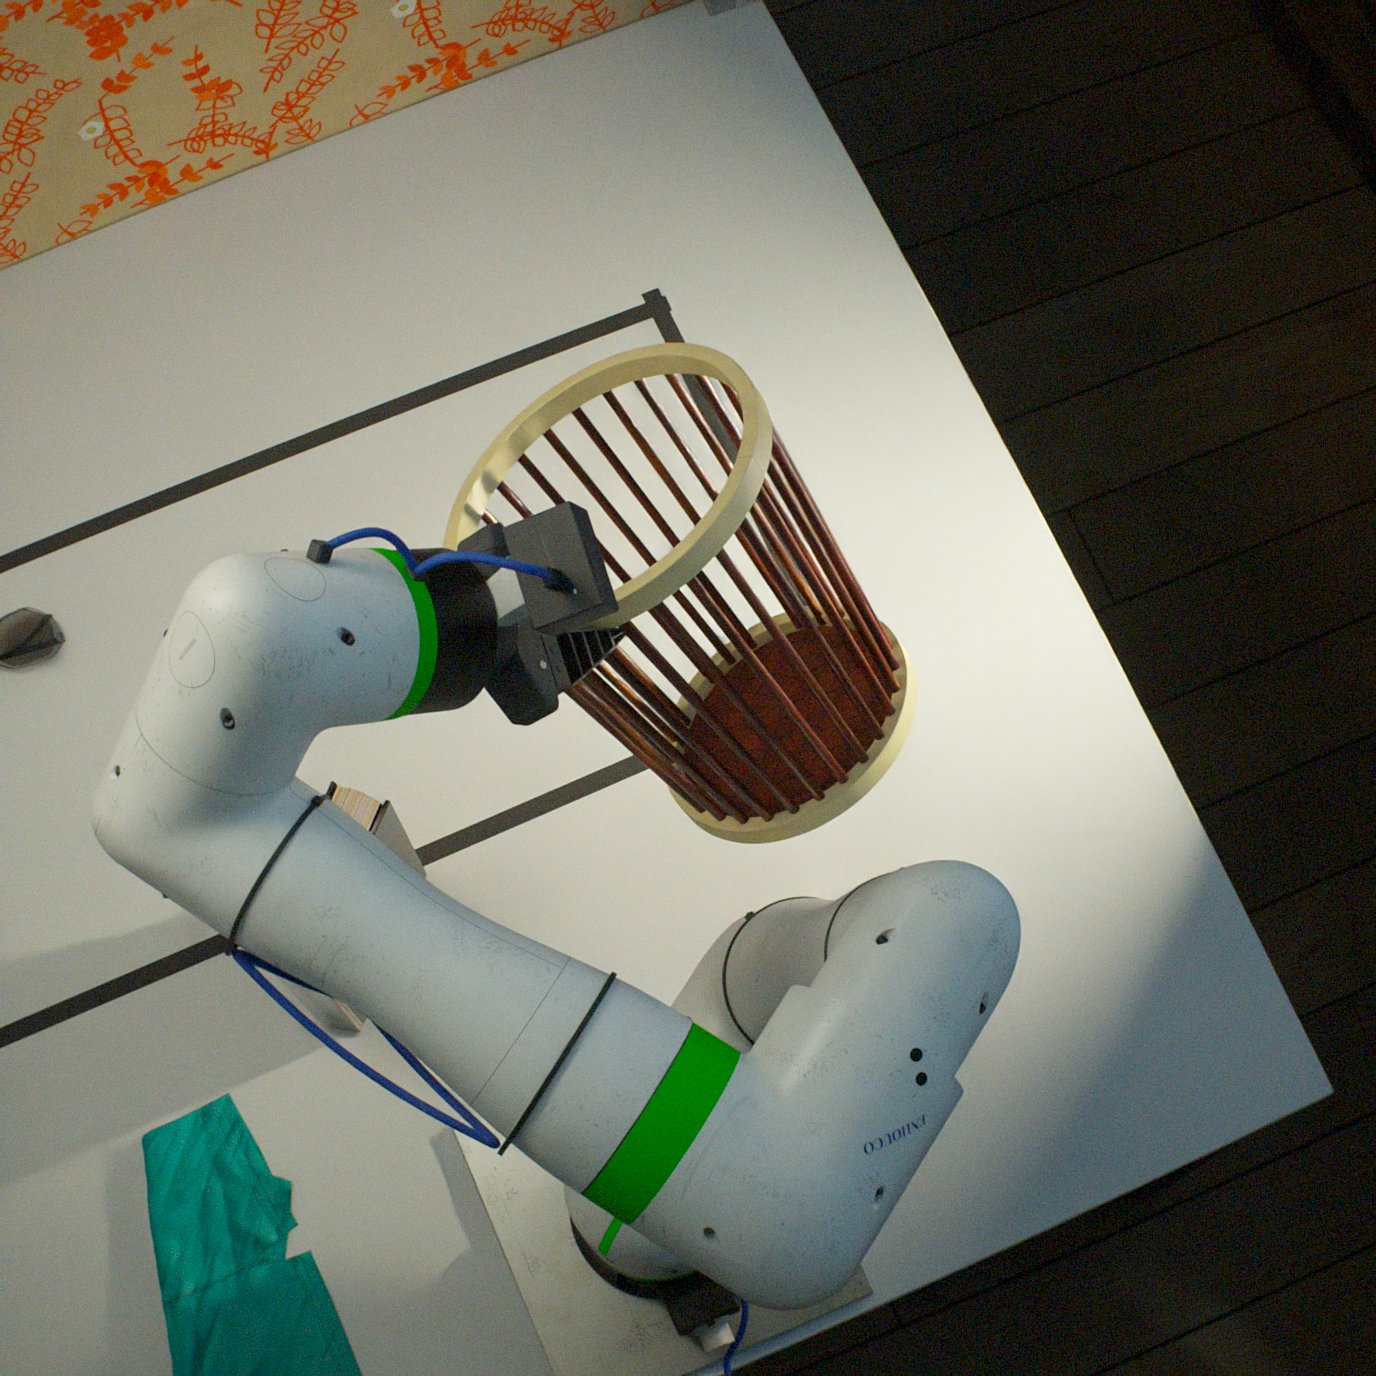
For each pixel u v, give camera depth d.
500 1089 1.288
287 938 1.296
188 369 2.189
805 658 1.774
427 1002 1.293
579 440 2.152
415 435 2.158
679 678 1.531
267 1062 1.960
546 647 1.417
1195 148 3.116
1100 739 2.041
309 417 2.168
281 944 1.299
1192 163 3.108
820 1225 1.277
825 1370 2.582
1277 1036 1.946
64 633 2.100
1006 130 3.131
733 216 2.230
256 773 1.271
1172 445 2.963
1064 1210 1.901
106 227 2.247
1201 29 3.184
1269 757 2.817
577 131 2.268
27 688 2.082
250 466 2.152
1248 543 2.914
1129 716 2.047
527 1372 1.867
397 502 2.135
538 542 1.319
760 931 1.637
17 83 1.988
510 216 2.236
